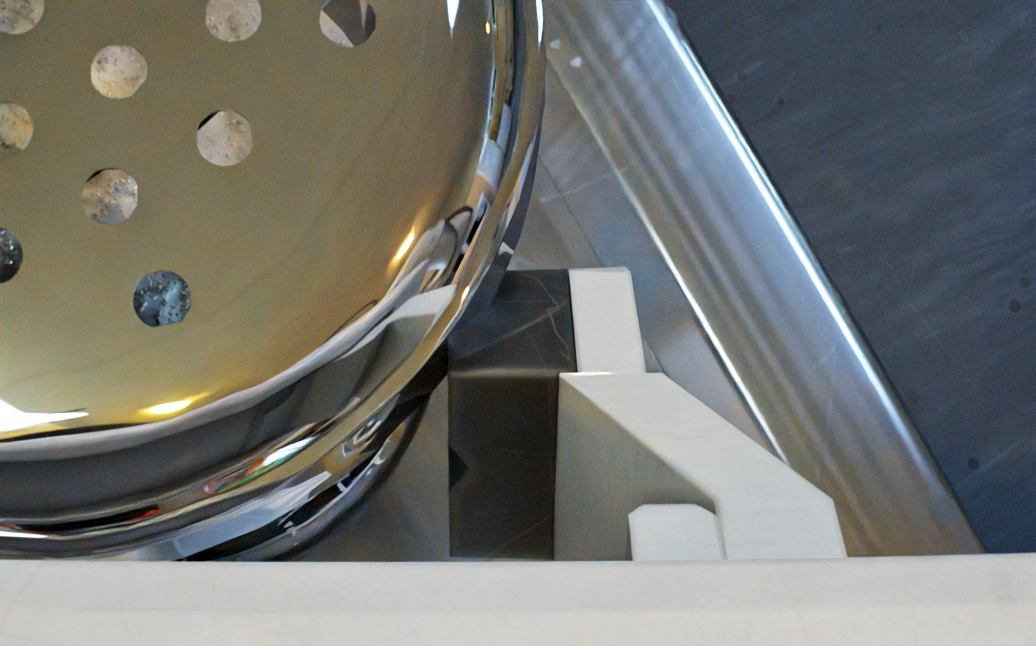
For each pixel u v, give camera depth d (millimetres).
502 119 135
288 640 102
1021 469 1198
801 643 102
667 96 273
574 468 141
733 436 132
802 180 1213
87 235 128
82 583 106
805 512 124
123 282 127
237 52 131
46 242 127
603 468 137
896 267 1210
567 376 139
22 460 126
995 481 1195
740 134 274
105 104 129
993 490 1194
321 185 130
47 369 126
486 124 134
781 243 271
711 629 103
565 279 150
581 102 272
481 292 145
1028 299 1216
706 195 271
